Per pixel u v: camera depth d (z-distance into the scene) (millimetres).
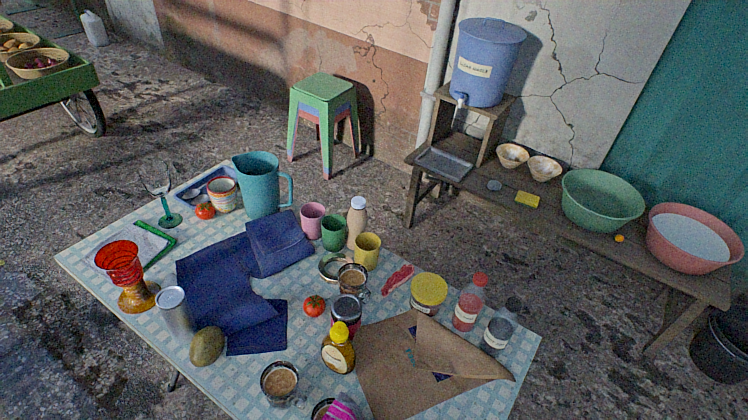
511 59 1775
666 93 1782
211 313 1054
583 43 1791
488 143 2008
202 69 3459
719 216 1922
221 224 1291
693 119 1778
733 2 1518
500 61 1756
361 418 843
